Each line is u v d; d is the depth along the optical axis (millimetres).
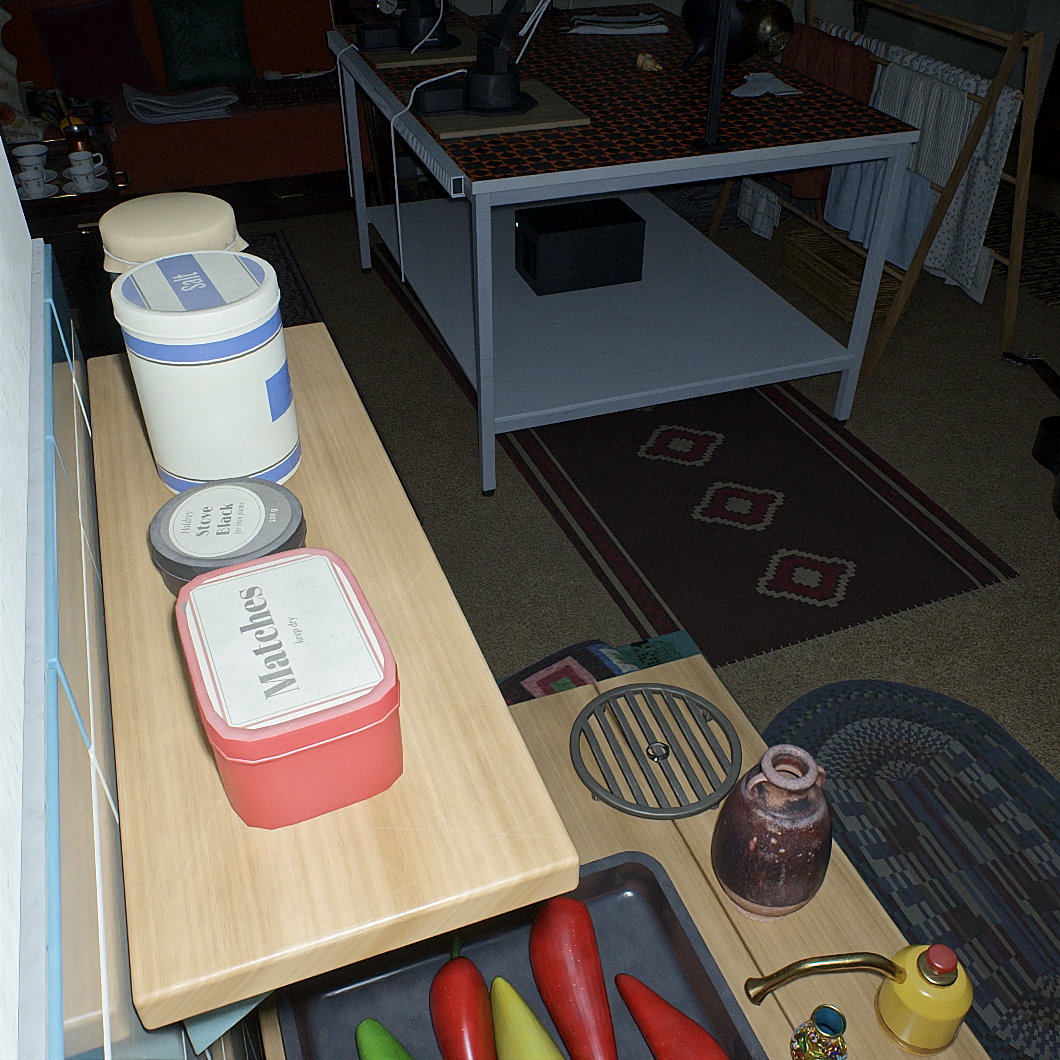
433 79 2443
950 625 2263
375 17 4154
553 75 2789
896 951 821
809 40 3304
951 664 2168
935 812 1864
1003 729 2023
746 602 2314
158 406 518
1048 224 4101
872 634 2240
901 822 1848
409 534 530
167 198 601
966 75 2889
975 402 3017
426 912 363
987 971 1626
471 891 367
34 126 3491
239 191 3943
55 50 3811
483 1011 744
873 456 2782
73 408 565
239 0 3964
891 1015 749
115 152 3678
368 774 389
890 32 4915
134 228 564
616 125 2437
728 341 2825
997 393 3059
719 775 959
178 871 373
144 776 407
